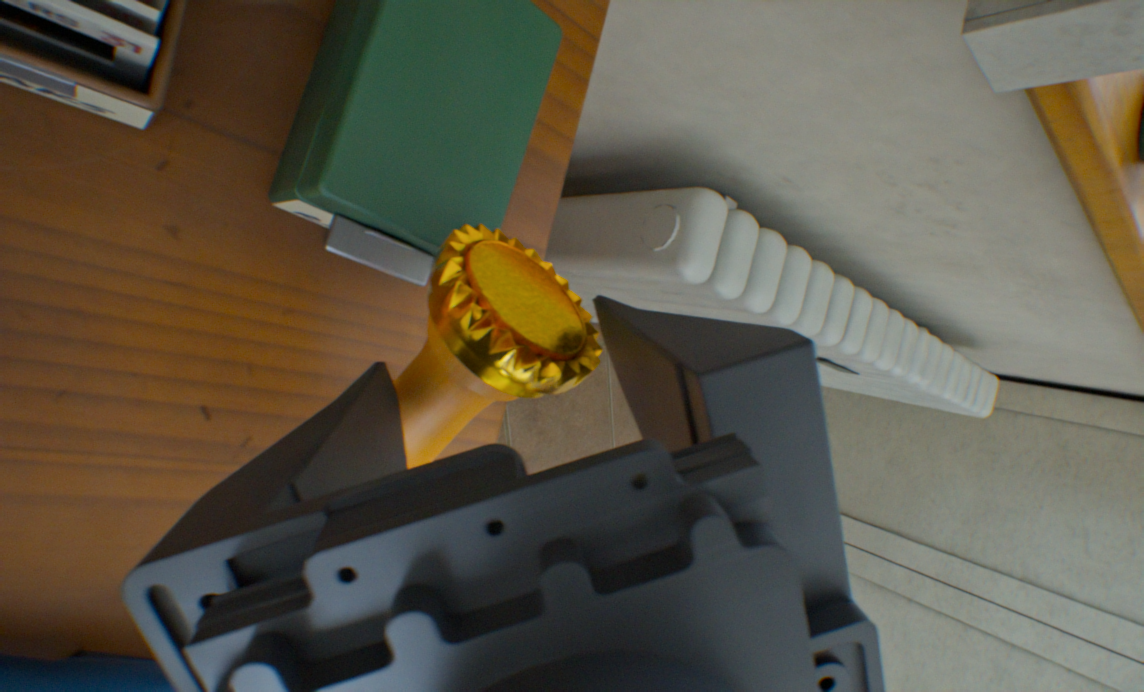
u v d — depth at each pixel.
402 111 0.175
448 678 0.076
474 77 0.188
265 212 0.210
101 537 0.194
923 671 1.300
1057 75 0.245
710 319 0.120
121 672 0.187
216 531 0.089
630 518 0.080
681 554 0.080
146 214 0.189
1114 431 1.147
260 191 0.208
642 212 0.526
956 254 0.632
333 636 0.079
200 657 0.077
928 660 1.297
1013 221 0.515
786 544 0.106
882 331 0.716
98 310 0.185
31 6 0.132
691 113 0.472
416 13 0.173
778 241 0.550
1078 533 1.157
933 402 1.009
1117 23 0.210
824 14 0.319
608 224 0.558
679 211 0.493
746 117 0.455
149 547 0.203
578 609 0.076
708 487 0.080
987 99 0.356
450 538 0.077
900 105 0.385
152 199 0.189
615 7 0.361
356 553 0.076
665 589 0.077
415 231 0.183
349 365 0.237
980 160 0.428
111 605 0.198
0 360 0.172
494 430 0.286
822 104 0.409
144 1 0.146
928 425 1.388
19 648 0.185
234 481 0.107
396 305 0.245
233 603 0.082
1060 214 0.479
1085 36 0.220
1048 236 0.526
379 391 0.153
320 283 0.225
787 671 0.084
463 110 0.187
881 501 1.431
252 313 0.212
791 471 0.102
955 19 0.298
